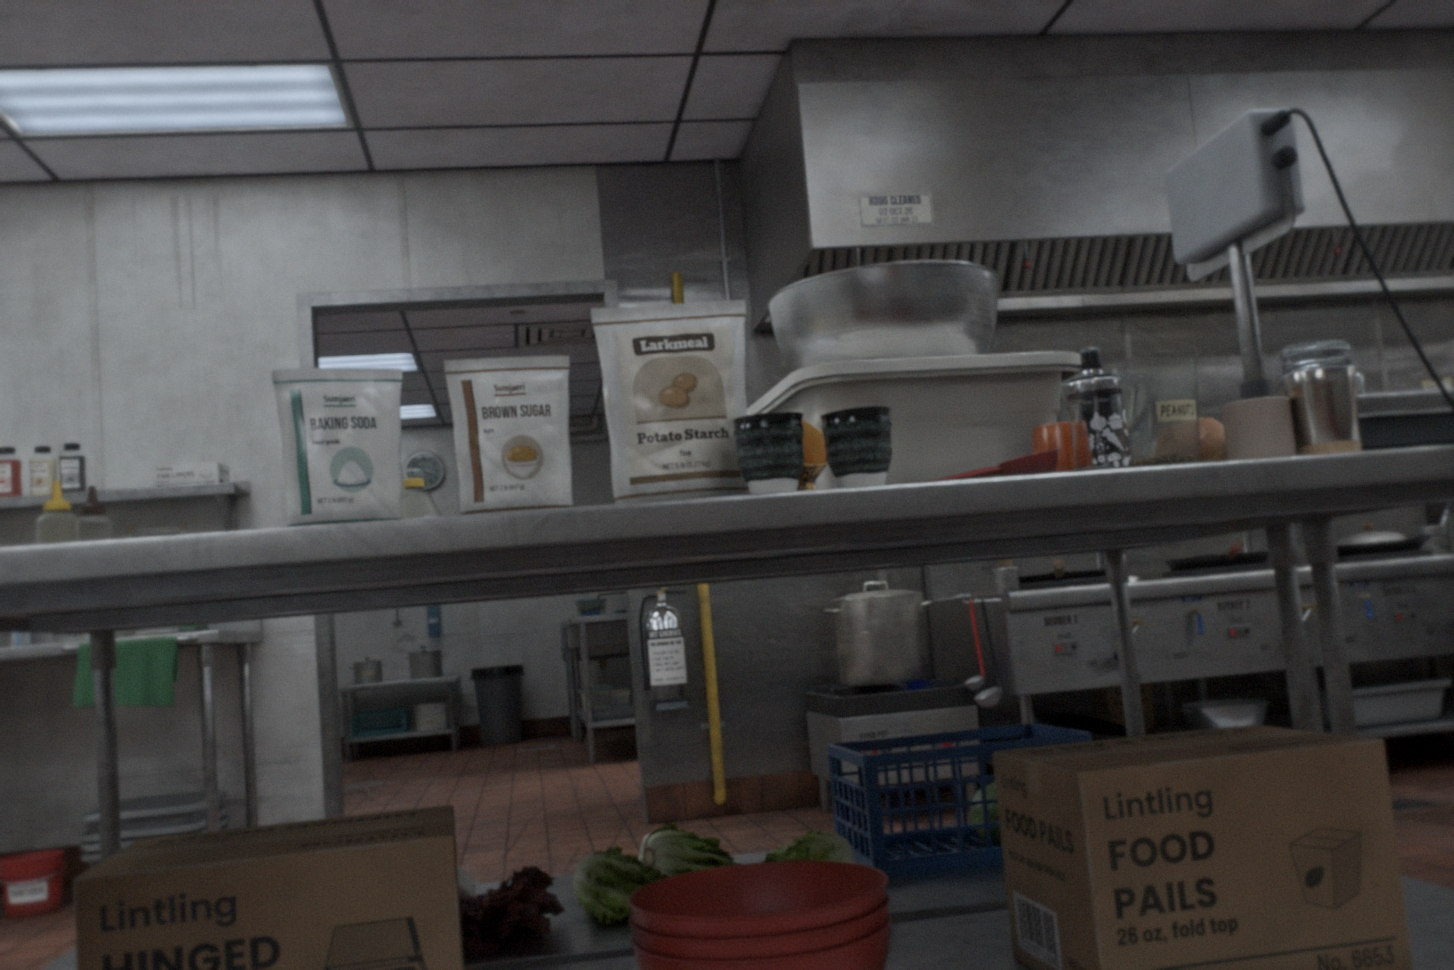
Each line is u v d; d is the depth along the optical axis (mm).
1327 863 1710
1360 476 1579
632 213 5669
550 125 5190
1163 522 1977
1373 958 1705
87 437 5250
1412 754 5526
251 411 5352
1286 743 1780
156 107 4745
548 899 2390
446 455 10938
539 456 1582
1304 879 1703
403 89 4750
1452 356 6161
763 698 5523
